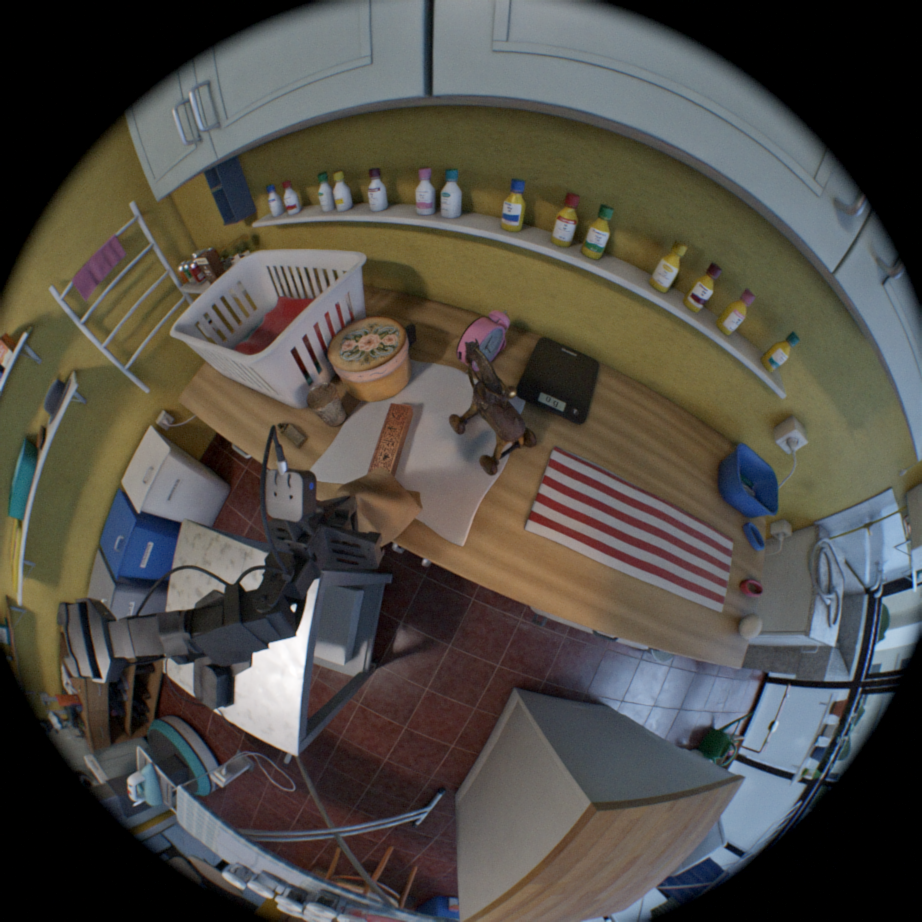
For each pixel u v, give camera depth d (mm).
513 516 530
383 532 496
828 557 464
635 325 533
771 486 491
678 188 229
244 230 645
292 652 468
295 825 633
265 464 196
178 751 554
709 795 207
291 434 566
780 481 577
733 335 368
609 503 539
